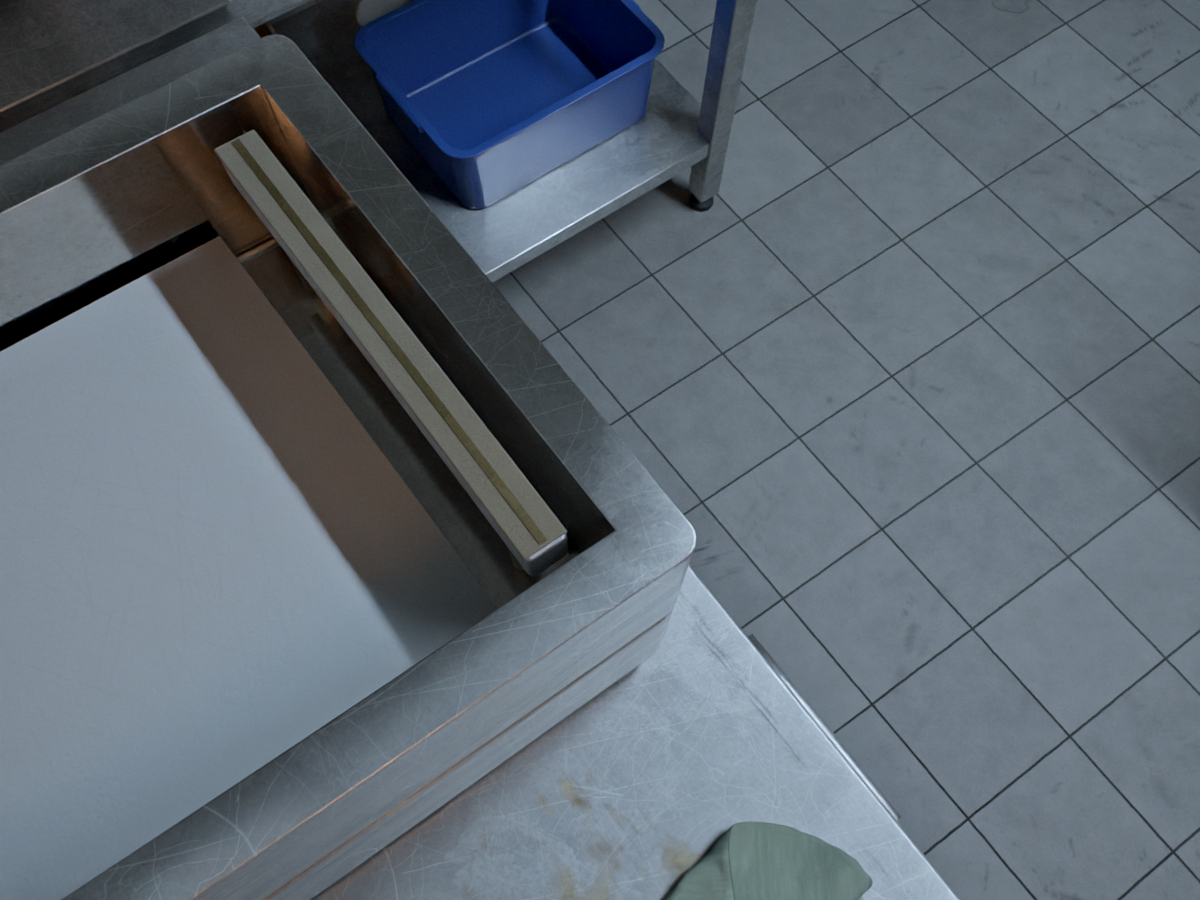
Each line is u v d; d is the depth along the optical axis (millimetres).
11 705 501
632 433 1728
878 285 1839
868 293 1833
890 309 1820
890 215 1896
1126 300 1828
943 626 1604
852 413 1743
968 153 1949
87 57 889
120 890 393
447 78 1758
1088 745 1537
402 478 584
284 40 552
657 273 1849
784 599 1619
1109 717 1553
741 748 671
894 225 1888
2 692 503
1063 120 1979
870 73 2022
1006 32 2061
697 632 700
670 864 645
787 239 1876
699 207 1889
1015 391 1759
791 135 1965
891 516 1673
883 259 1860
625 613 465
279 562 528
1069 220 1892
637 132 1722
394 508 539
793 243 1873
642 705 681
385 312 501
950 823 1495
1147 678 1575
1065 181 1925
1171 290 1836
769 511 1675
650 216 1895
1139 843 1485
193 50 893
